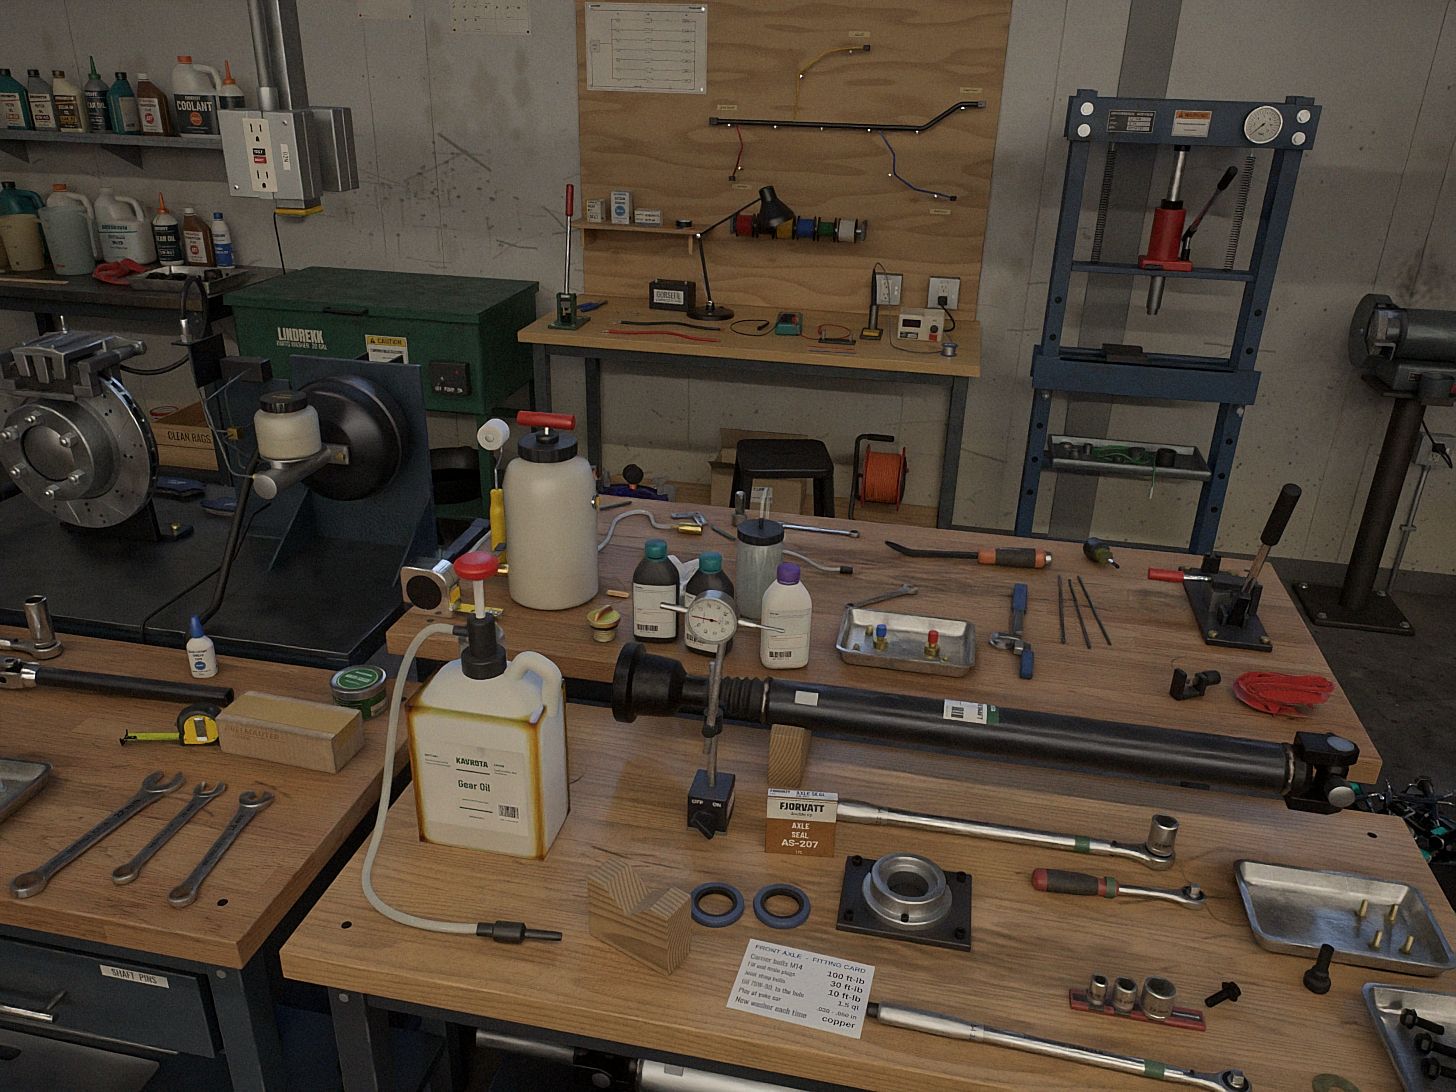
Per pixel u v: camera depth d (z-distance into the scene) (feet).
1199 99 11.621
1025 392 13.219
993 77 11.882
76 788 4.766
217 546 7.035
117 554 6.894
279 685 5.556
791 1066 3.657
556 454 5.727
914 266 12.840
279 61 4.520
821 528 7.065
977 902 4.260
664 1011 3.745
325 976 3.952
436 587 5.827
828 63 12.160
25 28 13.957
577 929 4.081
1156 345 12.698
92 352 6.602
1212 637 5.819
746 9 12.111
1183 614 6.140
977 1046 3.644
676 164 12.929
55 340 6.480
